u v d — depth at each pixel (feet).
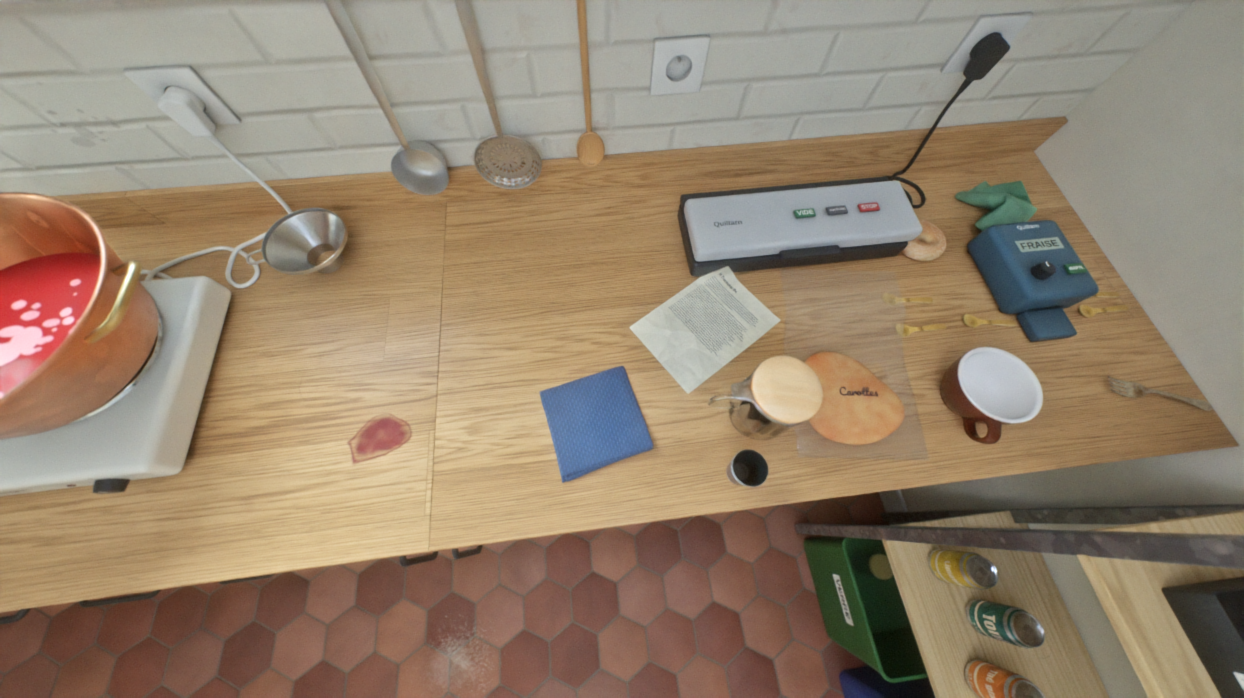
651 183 2.649
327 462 1.968
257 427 2.028
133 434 1.795
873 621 4.259
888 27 1.983
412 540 1.843
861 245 2.273
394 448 1.997
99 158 2.113
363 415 2.057
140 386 1.878
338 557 1.814
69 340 1.480
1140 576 1.742
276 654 4.098
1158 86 2.211
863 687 3.678
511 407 2.083
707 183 2.673
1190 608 1.635
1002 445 2.043
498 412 2.072
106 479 1.769
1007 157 2.793
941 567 2.861
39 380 1.463
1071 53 2.235
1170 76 2.165
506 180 2.418
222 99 1.915
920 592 2.941
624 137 2.365
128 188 2.291
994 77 2.309
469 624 4.211
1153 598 1.712
